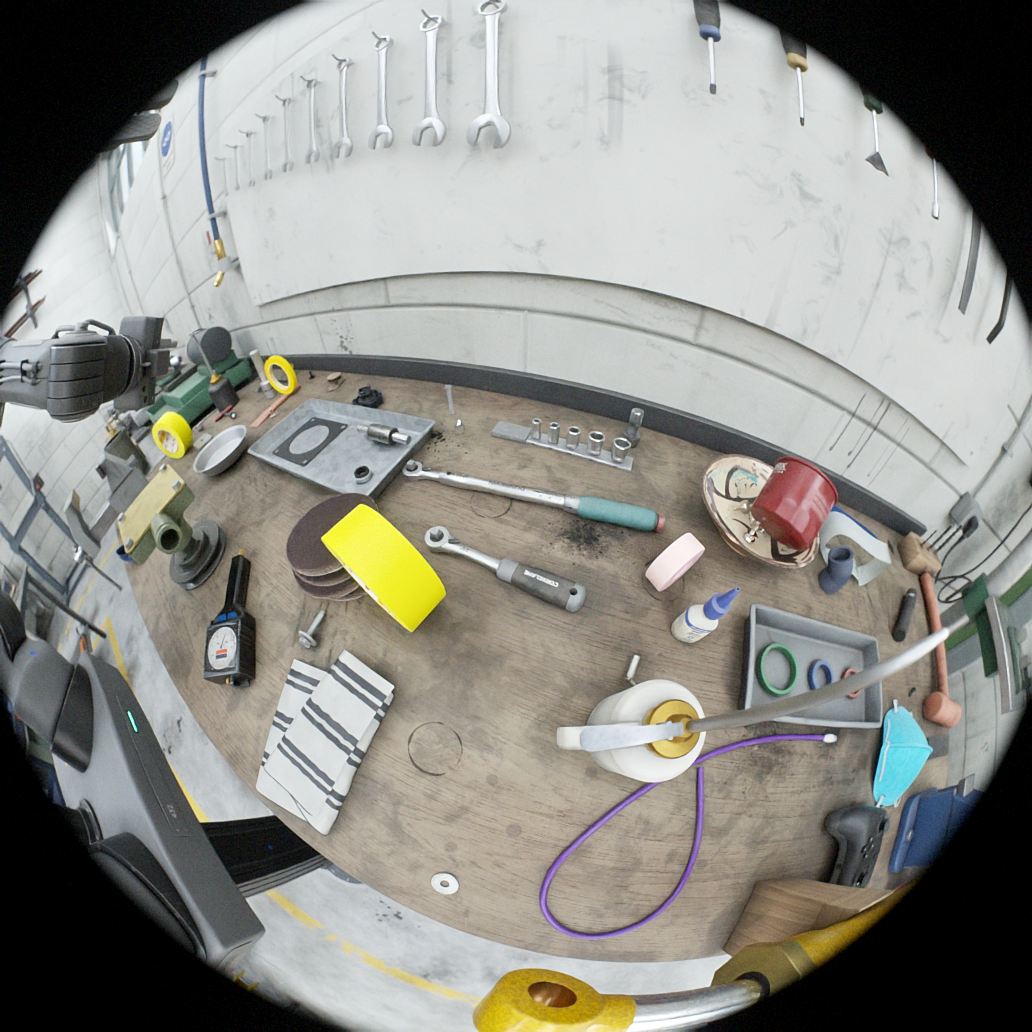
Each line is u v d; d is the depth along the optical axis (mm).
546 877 143
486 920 112
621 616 310
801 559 283
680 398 476
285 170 273
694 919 85
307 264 485
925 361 161
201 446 499
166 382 657
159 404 719
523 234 355
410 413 561
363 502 347
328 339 670
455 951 319
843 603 287
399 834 168
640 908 110
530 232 350
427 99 176
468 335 546
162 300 759
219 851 164
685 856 141
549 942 93
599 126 193
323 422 550
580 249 347
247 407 650
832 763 157
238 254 482
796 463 275
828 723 173
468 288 471
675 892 113
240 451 482
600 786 202
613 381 509
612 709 190
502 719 246
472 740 233
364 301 553
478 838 172
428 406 575
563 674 273
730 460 391
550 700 257
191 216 373
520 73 142
